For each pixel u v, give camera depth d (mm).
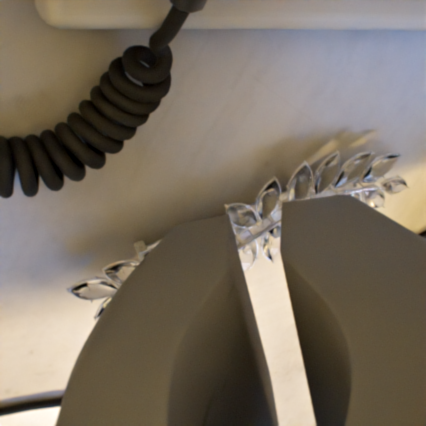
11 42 134
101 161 143
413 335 85
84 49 141
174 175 169
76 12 115
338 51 169
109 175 161
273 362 232
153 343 95
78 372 93
